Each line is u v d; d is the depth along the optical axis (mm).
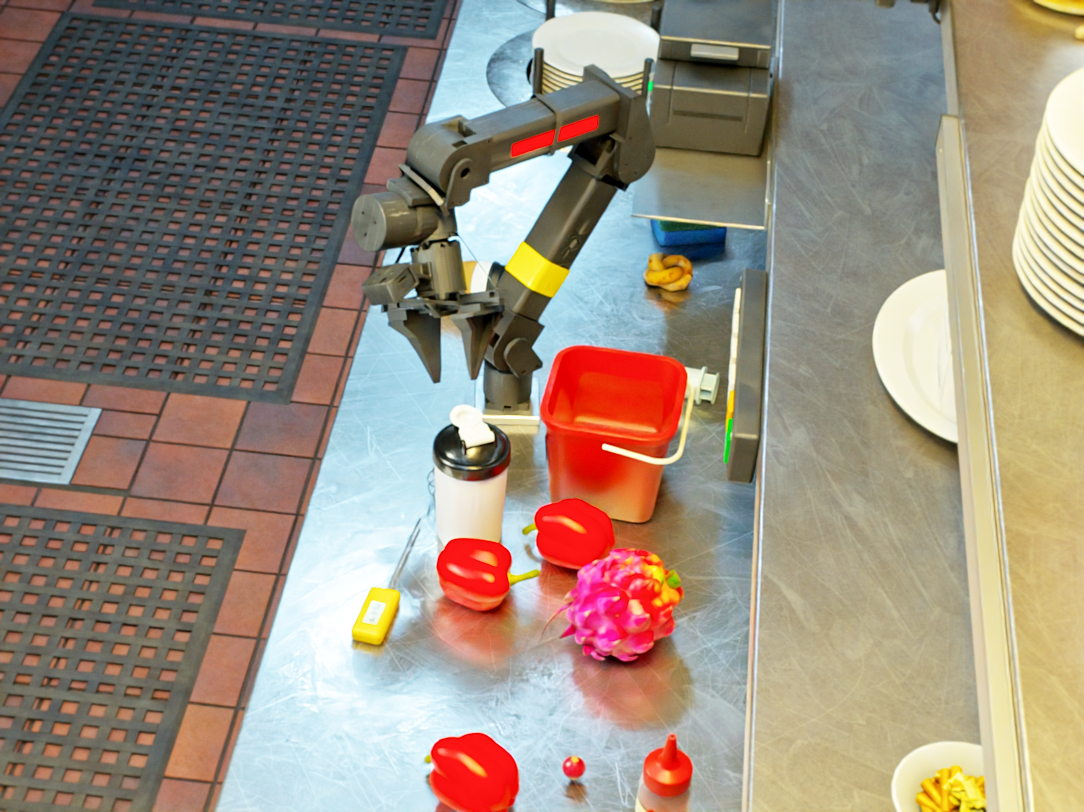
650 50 3039
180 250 4250
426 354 2217
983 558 1466
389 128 4667
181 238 4276
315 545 2247
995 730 1337
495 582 2129
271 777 1987
